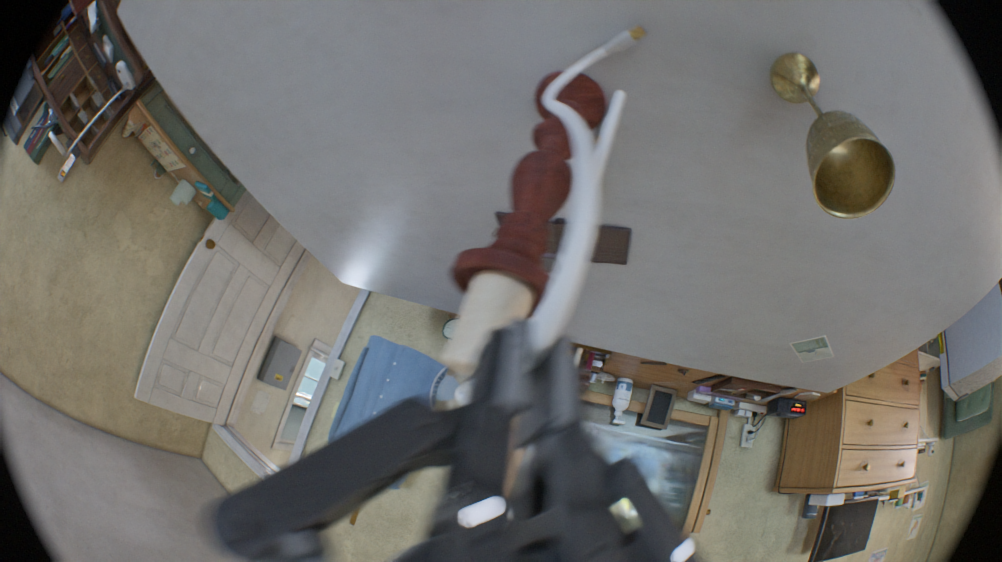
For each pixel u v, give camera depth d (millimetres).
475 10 232
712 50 189
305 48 298
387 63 310
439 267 782
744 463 1140
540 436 90
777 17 127
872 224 218
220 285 1599
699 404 1337
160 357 1178
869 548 509
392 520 1310
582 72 264
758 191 292
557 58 259
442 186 500
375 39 280
